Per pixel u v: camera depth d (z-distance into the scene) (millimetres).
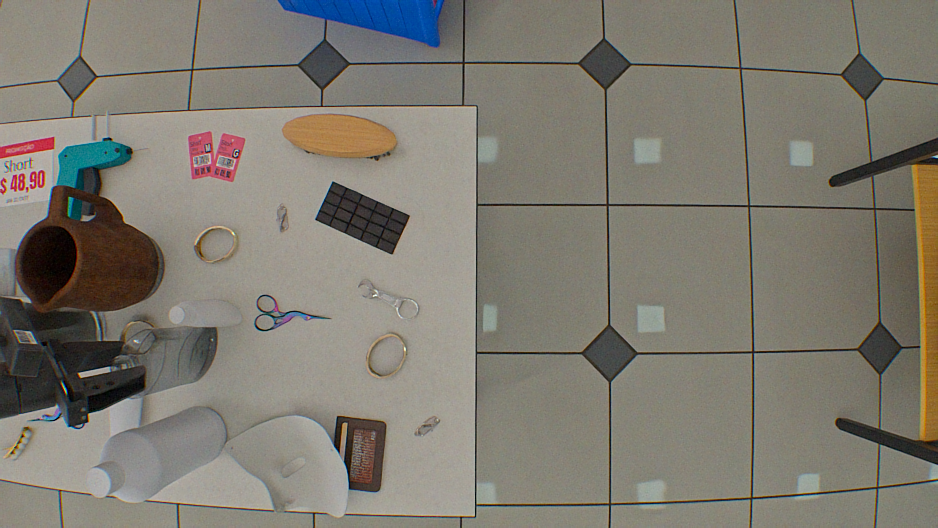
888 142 1420
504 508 1352
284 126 736
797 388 1371
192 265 758
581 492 1354
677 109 1428
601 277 1395
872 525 1341
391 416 741
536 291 1393
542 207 1409
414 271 756
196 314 641
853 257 1396
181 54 1445
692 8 1449
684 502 1352
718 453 1360
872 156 1417
